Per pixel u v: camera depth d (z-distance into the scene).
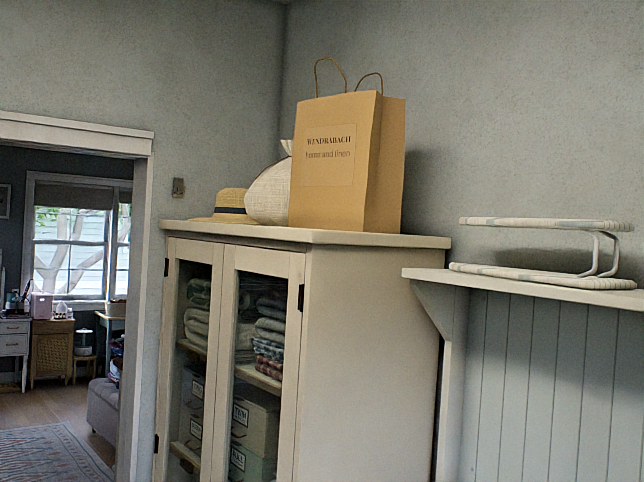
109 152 1.850
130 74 1.874
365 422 1.383
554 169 1.292
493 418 1.376
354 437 1.368
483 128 1.447
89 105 1.811
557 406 1.251
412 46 1.649
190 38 1.975
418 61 1.628
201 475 1.646
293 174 1.523
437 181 1.557
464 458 1.437
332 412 1.330
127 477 1.951
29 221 6.861
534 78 1.340
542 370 1.282
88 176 7.184
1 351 6.335
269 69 2.141
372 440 1.397
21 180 6.807
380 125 1.401
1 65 1.677
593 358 1.194
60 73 1.762
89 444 5.149
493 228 1.412
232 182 2.083
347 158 1.393
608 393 1.167
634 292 1.041
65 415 5.847
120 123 1.864
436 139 1.565
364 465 1.388
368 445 1.391
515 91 1.378
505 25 1.407
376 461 1.407
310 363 1.291
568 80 1.274
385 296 1.398
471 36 1.487
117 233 7.548
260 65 2.121
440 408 1.436
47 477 4.445
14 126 1.691
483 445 1.395
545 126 1.314
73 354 7.029
